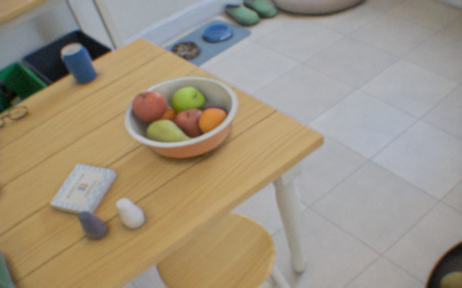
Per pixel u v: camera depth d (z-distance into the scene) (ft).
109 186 3.467
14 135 4.046
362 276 5.186
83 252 3.098
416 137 6.445
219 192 3.280
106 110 4.069
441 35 7.930
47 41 7.479
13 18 5.607
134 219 3.096
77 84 4.406
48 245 3.177
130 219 3.084
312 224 5.769
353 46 8.037
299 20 8.818
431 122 6.590
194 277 3.890
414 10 8.564
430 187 5.849
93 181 3.438
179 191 3.338
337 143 6.594
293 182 3.922
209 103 3.717
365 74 7.494
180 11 8.815
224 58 8.323
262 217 5.953
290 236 4.614
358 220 5.701
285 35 8.539
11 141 4.001
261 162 3.407
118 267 2.981
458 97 6.844
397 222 5.588
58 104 4.242
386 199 5.840
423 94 6.996
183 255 4.054
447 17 8.280
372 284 5.098
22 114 4.234
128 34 8.417
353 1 8.690
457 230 5.365
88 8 7.605
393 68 7.499
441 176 5.934
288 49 8.233
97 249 3.099
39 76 7.110
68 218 3.317
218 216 3.210
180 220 3.167
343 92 7.280
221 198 3.242
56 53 7.529
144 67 4.413
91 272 2.981
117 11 7.991
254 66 8.040
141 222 3.159
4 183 3.657
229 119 3.263
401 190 5.893
